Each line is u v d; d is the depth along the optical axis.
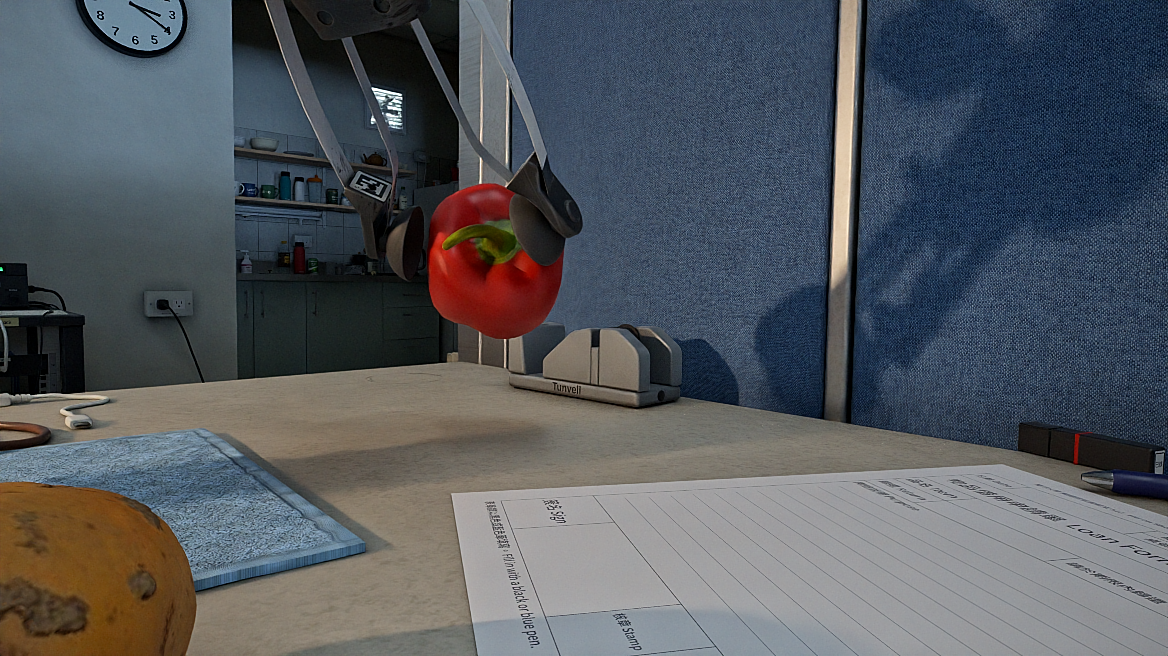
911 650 0.188
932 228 0.479
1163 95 0.390
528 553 0.250
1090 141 0.415
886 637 0.194
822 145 0.534
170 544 0.141
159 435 0.410
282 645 0.187
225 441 0.415
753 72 0.575
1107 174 0.409
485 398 0.578
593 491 0.325
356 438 0.428
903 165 0.492
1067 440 0.395
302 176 4.902
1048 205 0.431
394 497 0.314
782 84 0.556
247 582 0.225
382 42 5.259
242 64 4.591
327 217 5.042
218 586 0.222
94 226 1.991
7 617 0.103
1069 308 0.425
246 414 0.496
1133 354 0.404
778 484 0.341
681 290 0.635
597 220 0.708
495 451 0.401
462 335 0.881
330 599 0.214
